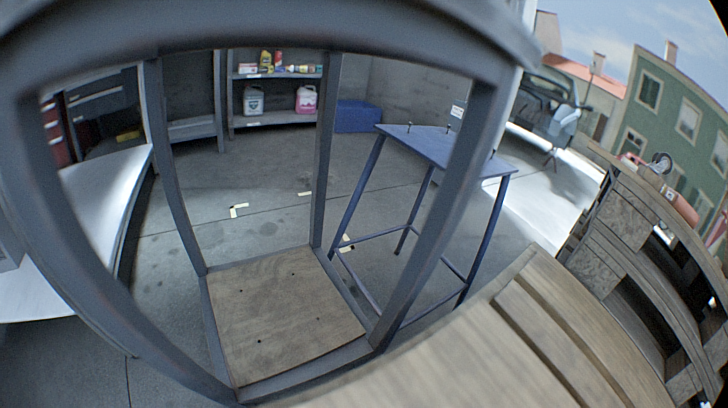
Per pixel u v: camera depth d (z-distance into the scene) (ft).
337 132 7.252
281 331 1.467
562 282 1.139
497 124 0.613
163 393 1.257
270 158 5.243
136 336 0.378
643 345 0.597
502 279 1.216
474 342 0.709
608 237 1.009
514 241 4.007
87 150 3.826
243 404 1.126
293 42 1.125
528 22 3.081
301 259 2.044
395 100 7.049
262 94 6.124
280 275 1.864
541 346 0.699
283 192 4.206
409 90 6.426
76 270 0.222
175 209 1.318
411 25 0.314
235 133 6.329
